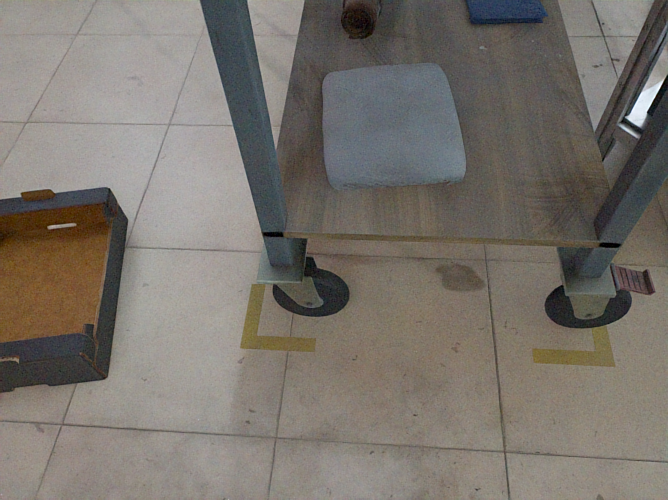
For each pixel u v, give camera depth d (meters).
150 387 1.043
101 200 1.165
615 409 0.980
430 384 1.022
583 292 0.897
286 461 0.954
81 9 1.803
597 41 1.584
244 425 0.994
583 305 0.977
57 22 1.765
